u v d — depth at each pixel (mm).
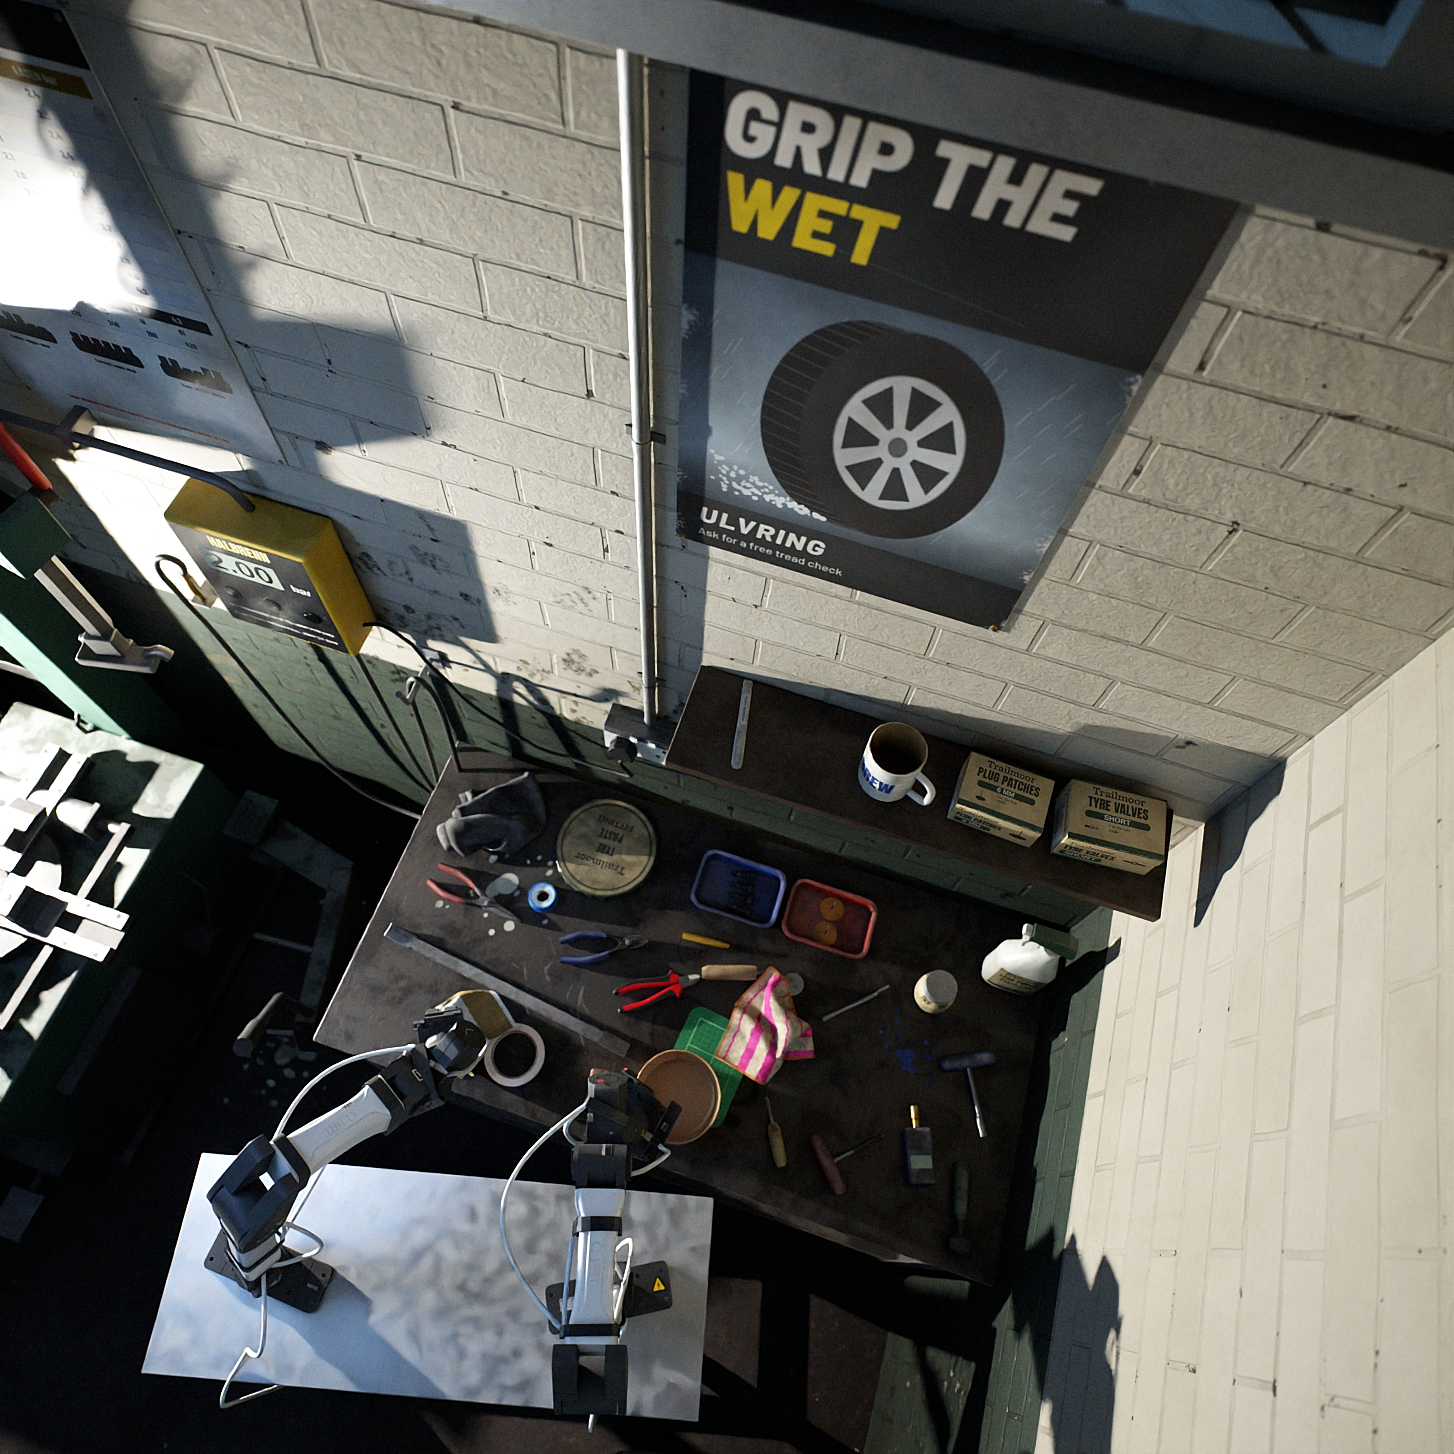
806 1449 2326
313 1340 1613
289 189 1006
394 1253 1671
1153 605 1122
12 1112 2048
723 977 1876
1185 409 896
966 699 1400
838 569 1241
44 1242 2445
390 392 1227
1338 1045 990
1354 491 913
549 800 2039
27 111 1022
